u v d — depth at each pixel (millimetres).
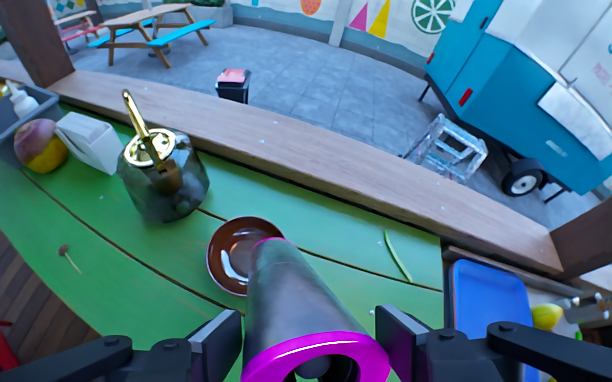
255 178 404
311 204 391
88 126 277
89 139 272
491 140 2017
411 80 4064
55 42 380
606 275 360
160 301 240
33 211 247
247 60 3000
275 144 401
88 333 711
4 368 343
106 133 299
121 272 247
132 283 243
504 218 409
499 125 1719
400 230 391
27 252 205
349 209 400
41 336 589
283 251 185
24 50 298
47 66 390
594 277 343
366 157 429
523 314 322
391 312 72
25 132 230
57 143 289
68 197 287
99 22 3563
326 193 445
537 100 1343
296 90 2573
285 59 3262
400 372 53
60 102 449
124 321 209
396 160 445
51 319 665
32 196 262
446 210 381
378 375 63
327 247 344
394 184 396
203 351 50
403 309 294
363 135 2212
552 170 1792
